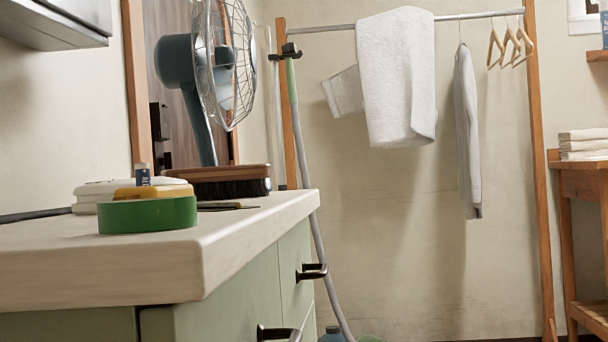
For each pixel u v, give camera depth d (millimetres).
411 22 3192
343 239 3549
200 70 1150
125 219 450
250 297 632
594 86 3427
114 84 1342
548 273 3189
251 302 635
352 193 3541
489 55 3347
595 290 3444
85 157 1179
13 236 505
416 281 3520
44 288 382
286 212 765
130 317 390
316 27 3283
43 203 1016
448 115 3492
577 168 2963
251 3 3176
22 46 985
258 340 651
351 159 3538
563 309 3459
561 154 3378
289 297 916
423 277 3517
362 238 3540
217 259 411
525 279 3473
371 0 3516
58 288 381
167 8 1756
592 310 3171
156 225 451
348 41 3529
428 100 3165
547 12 3441
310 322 1182
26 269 382
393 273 3529
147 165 742
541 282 3230
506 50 3462
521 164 3465
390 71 3199
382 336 3540
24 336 396
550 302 3190
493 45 3467
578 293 3451
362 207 3537
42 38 948
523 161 3464
